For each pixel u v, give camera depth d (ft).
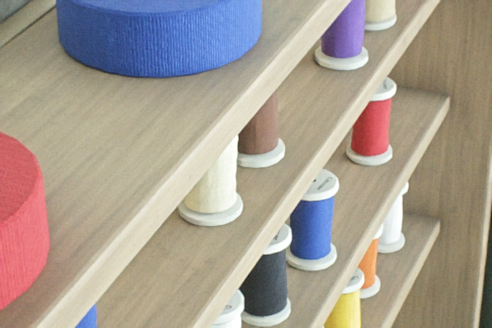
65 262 1.178
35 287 1.145
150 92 1.462
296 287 2.463
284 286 2.346
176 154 1.342
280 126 2.264
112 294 1.847
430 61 3.111
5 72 1.508
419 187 3.298
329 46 2.440
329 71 2.444
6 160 1.174
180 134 1.378
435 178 3.266
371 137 2.820
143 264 1.910
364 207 2.701
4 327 1.097
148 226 1.275
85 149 1.353
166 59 1.478
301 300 2.428
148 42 1.467
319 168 2.204
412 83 3.159
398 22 2.630
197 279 1.876
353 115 2.343
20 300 1.129
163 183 1.296
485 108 3.115
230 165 1.964
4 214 1.097
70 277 1.158
